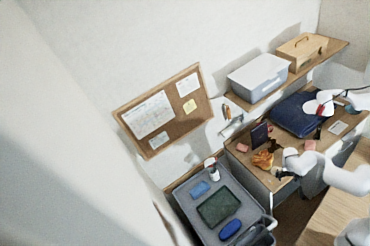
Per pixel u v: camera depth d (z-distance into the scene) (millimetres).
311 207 2045
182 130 1392
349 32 1408
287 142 1594
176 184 1637
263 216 1315
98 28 871
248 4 1171
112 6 857
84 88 963
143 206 643
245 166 1558
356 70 1508
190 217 1475
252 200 1438
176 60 1125
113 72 992
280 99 1800
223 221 1399
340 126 1562
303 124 1541
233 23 1185
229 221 1390
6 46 366
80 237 347
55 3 763
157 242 531
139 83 1085
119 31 917
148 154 1348
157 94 1158
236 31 1223
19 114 263
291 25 1421
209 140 1600
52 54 766
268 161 1485
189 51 1136
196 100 1322
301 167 1081
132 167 942
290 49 1350
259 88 1226
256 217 1362
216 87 1365
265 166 1476
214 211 1453
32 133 266
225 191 1527
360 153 1581
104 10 850
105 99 1038
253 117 1735
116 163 657
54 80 551
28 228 288
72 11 800
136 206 557
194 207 1515
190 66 1179
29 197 266
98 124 785
